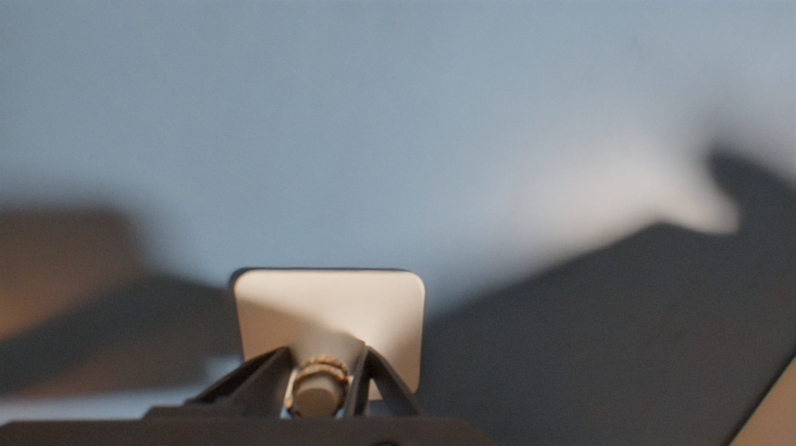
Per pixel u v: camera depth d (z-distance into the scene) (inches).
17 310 4.94
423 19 4.04
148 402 5.66
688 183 5.00
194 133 4.30
